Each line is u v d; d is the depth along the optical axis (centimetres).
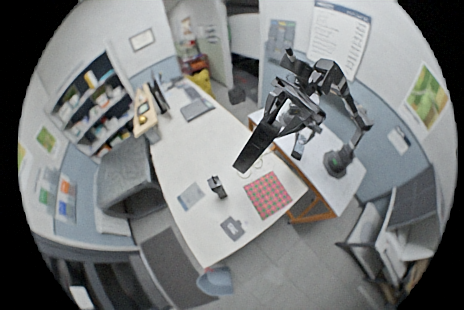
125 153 102.2
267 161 72.8
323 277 81.1
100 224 68.8
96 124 104.4
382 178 79.5
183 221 56.9
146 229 128.5
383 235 42.6
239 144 80.6
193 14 174.4
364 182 107.7
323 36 65.1
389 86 40.0
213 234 53.3
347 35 45.3
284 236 121.4
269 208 58.3
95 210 74.0
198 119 96.8
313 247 107.8
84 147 90.2
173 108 110.2
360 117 27.7
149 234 125.0
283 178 66.5
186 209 60.3
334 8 32.3
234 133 85.8
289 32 88.7
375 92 56.7
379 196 84.5
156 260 105.0
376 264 48.2
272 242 119.2
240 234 51.6
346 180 58.9
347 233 106.1
